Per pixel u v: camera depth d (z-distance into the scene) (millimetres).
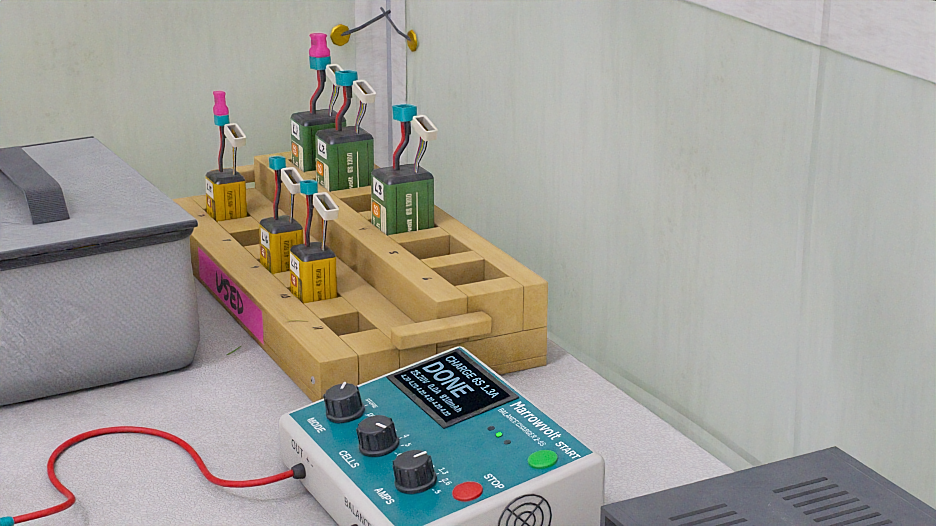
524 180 1396
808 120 1045
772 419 1131
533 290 1188
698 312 1192
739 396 1162
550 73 1329
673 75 1172
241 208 1403
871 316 1022
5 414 1138
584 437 1107
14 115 1448
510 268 1215
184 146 1529
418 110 1557
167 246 1163
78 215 1174
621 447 1094
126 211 1182
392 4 1568
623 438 1106
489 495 935
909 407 1004
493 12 1397
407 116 1280
